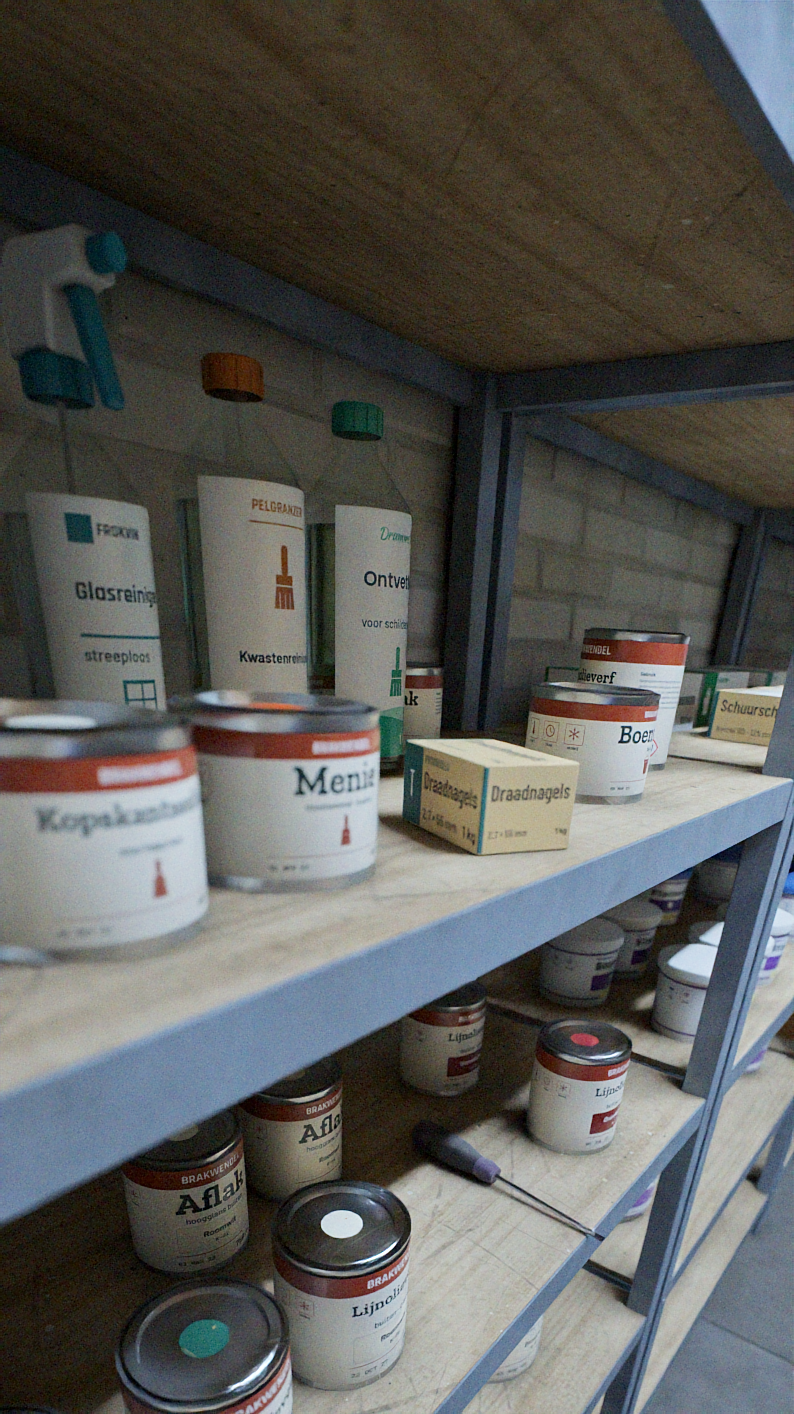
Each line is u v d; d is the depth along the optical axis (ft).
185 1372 1.479
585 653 2.493
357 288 2.098
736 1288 6.459
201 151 1.515
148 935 0.976
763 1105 5.678
